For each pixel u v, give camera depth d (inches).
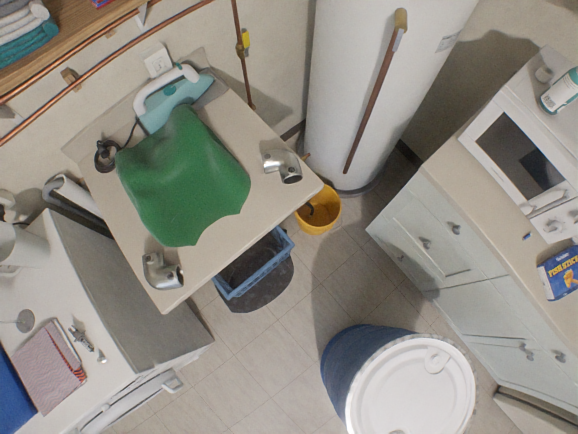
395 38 25.98
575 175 22.32
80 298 27.26
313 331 61.18
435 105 54.53
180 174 31.50
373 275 64.88
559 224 26.52
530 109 23.78
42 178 30.95
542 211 28.22
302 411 55.87
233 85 45.40
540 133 23.26
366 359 32.93
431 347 33.38
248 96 47.15
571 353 29.13
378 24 27.24
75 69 24.63
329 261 65.73
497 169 31.07
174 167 30.04
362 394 31.55
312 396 56.92
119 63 28.21
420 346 33.41
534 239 30.70
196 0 28.41
